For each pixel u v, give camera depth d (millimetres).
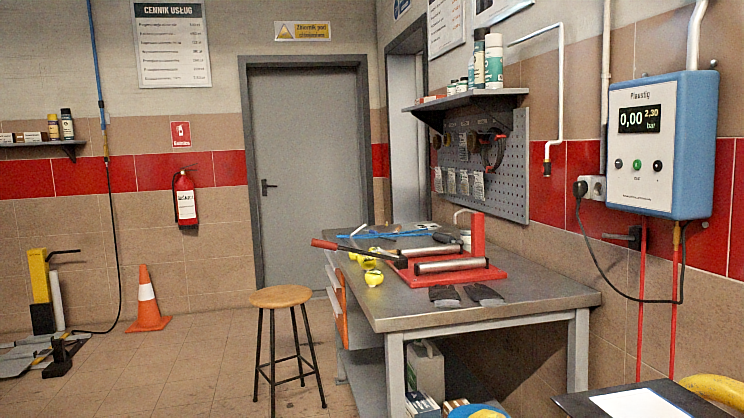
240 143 4040
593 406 680
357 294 1604
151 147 3904
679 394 701
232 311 4141
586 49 1456
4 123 3672
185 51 3859
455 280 1616
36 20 3629
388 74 3866
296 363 3108
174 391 2819
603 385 1494
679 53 1130
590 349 1545
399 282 1667
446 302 1413
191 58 3875
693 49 1038
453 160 2597
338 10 4063
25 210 3779
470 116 2297
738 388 722
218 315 4058
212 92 3947
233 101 3989
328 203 4518
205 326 3822
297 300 2417
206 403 2671
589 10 1436
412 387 2179
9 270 3812
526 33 1789
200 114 3947
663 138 1067
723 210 1049
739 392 717
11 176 3729
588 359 1559
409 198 4039
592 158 1466
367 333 2329
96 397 2791
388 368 1383
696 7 1035
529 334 1925
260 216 4407
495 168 1987
